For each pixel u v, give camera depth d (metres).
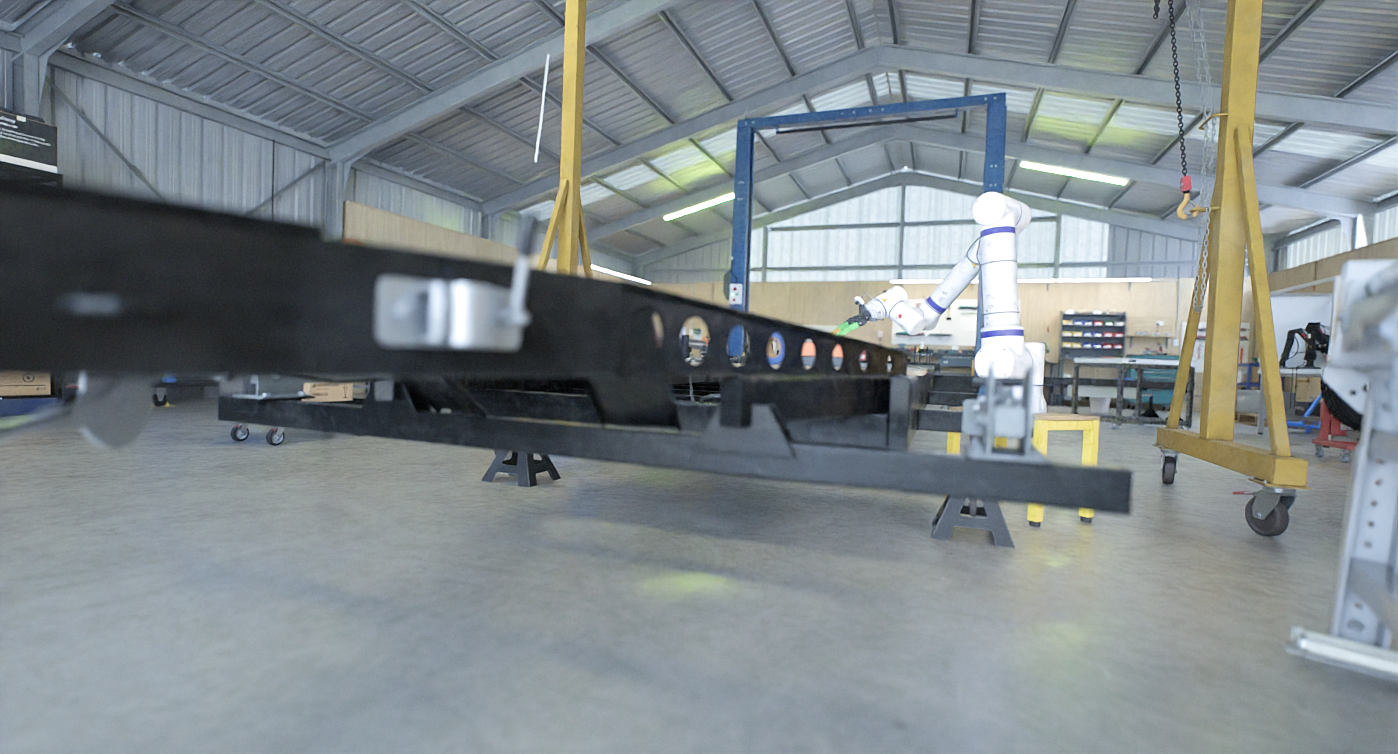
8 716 1.011
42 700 1.058
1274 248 11.451
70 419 0.909
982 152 10.621
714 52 8.038
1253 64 2.908
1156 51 6.842
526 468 2.941
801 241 14.844
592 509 2.531
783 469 1.299
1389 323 0.920
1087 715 1.123
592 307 0.980
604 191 11.790
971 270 2.857
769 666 1.266
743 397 1.291
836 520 2.493
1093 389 8.932
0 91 5.408
